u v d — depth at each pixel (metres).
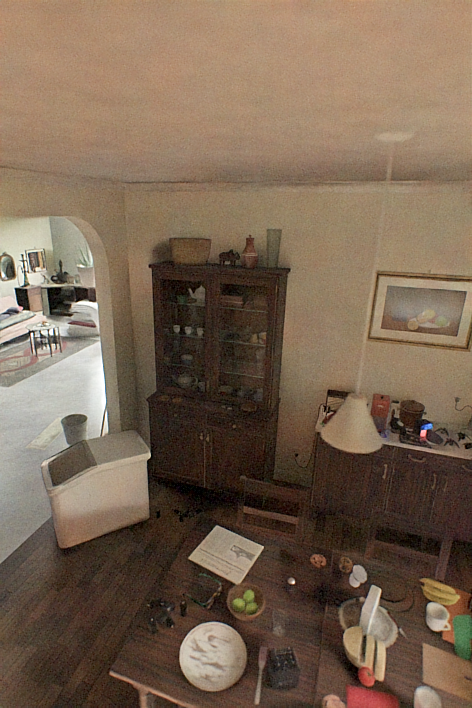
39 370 6.424
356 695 1.470
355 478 3.126
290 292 3.317
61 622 2.525
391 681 1.527
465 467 2.819
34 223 9.038
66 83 0.758
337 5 0.455
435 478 2.880
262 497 3.474
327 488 3.236
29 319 7.893
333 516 3.457
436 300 2.966
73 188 2.932
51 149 1.608
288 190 3.063
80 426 4.341
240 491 2.425
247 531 2.231
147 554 3.037
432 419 3.257
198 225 3.397
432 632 1.710
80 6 0.469
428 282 2.945
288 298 3.338
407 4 0.450
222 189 3.221
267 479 3.580
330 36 0.534
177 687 1.494
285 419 3.697
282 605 1.814
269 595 1.860
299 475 3.823
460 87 0.735
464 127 1.063
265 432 3.263
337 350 3.338
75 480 2.799
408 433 3.043
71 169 2.408
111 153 1.688
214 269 3.106
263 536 2.199
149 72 0.688
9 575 2.841
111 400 3.904
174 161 1.918
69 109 0.955
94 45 0.579
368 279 3.087
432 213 2.815
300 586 1.908
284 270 3.088
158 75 0.702
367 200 2.922
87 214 3.111
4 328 7.216
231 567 1.993
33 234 9.052
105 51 0.600
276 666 1.472
